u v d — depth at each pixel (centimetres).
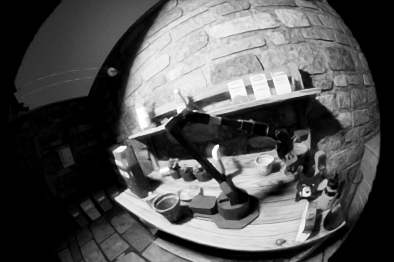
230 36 54.3
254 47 50.1
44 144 83.4
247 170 65.0
